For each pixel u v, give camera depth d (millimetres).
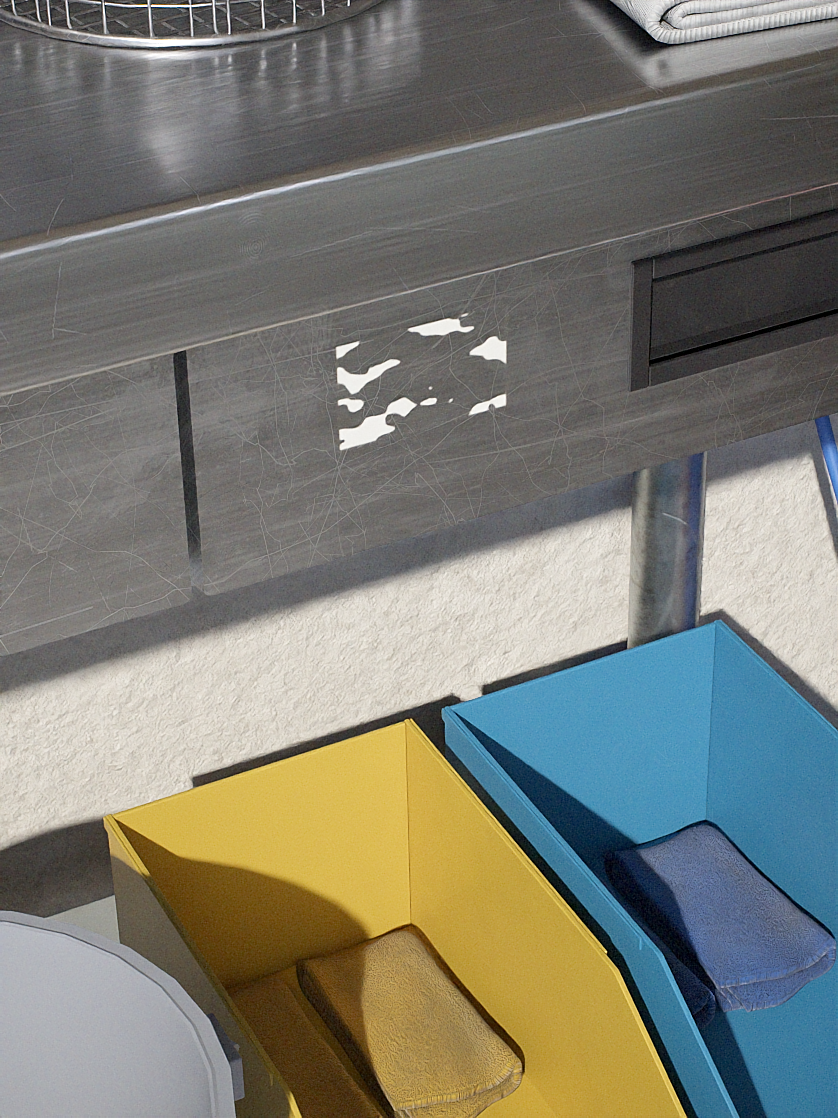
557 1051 1289
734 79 696
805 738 1370
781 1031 1361
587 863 1472
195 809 1320
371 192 661
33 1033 1127
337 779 1354
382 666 1534
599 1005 1227
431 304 762
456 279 686
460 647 1555
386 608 1514
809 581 1663
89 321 642
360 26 726
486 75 697
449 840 1346
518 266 770
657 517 1477
